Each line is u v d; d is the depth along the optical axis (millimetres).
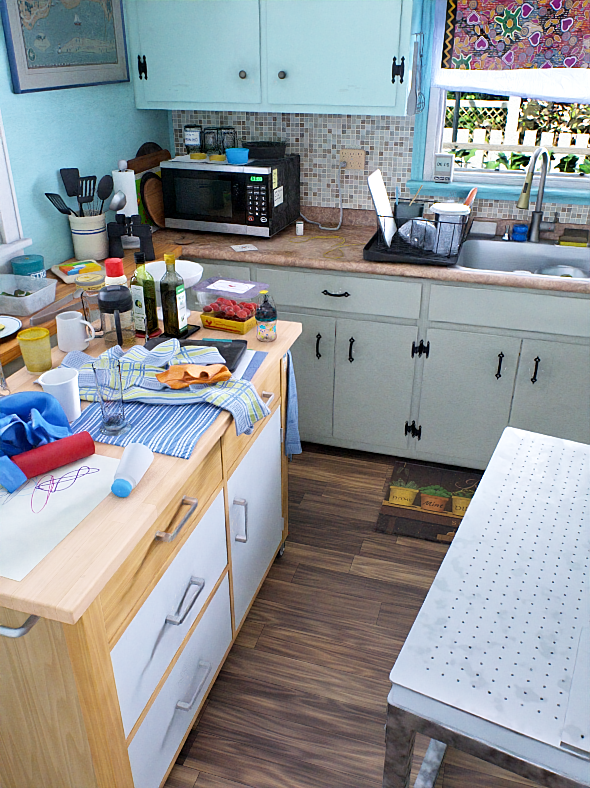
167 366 1801
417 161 3030
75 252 2654
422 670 1101
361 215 3206
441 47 2713
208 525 1684
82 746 1379
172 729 1635
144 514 1287
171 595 1520
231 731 1877
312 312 2855
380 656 2106
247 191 2880
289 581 2399
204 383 1720
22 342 1769
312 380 2985
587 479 1578
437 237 2889
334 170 3165
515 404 2754
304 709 1939
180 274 2229
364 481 2940
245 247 2883
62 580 1130
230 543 1859
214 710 1936
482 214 3057
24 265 2295
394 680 1084
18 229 2352
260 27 2700
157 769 1578
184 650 1641
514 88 2698
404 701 1095
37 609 1093
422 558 2503
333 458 3101
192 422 1592
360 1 2547
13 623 1259
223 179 2896
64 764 1433
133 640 1365
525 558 1339
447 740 1088
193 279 2097
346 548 2554
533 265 2963
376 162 3094
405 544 2573
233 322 2051
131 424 1582
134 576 1331
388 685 2011
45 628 1235
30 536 1229
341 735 1866
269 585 2381
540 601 1236
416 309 2700
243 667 2070
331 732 1874
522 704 1045
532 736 995
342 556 2514
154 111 3163
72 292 2325
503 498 1514
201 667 1747
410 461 3078
